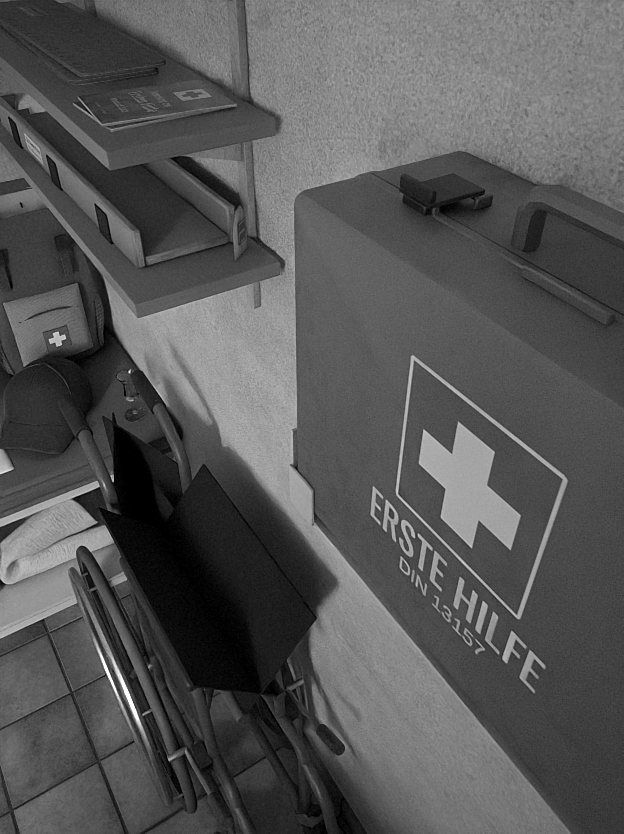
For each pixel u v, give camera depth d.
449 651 0.525
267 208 0.866
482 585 0.453
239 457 1.321
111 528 1.126
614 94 0.425
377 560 0.577
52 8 1.085
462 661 0.513
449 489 0.446
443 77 0.539
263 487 1.262
